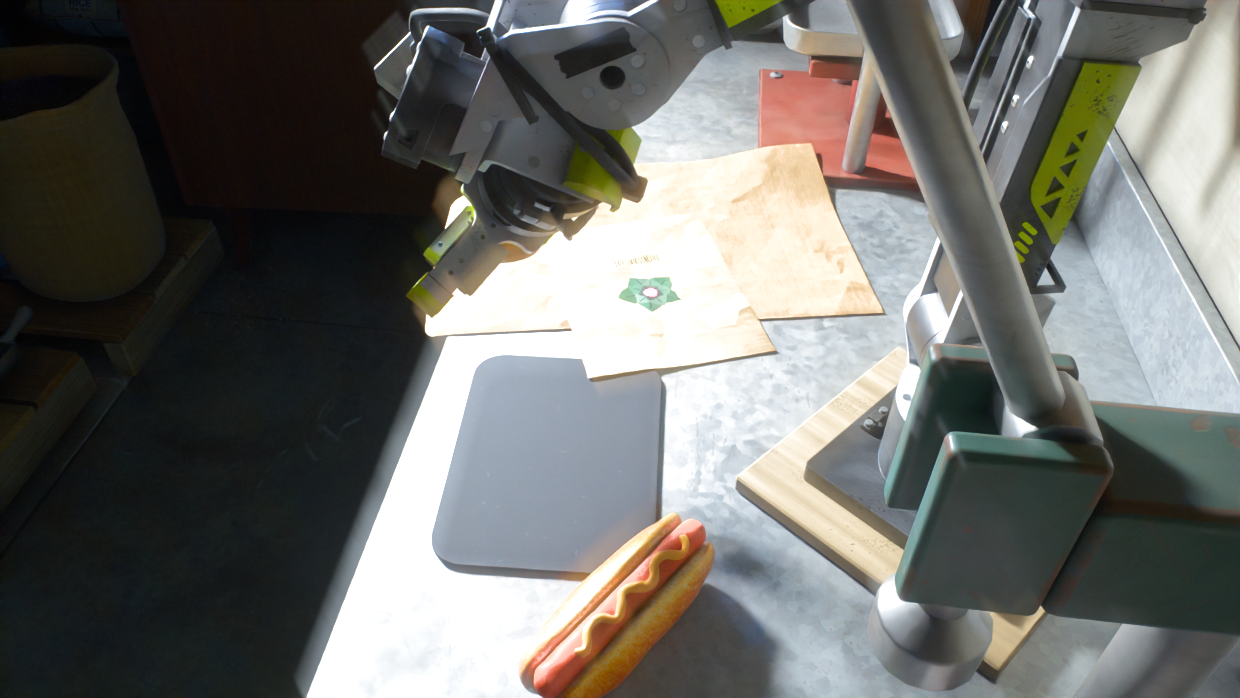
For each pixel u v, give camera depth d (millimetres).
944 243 214
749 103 1133
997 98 492
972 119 1108
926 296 585
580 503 667
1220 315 702
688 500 675
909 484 287
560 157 482
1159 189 815
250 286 2230
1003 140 492
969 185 198
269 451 1838
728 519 663
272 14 1840
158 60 1920
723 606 610
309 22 1846
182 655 1509
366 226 2421
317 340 2086
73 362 1879
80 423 1891
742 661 580
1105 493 240
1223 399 658
